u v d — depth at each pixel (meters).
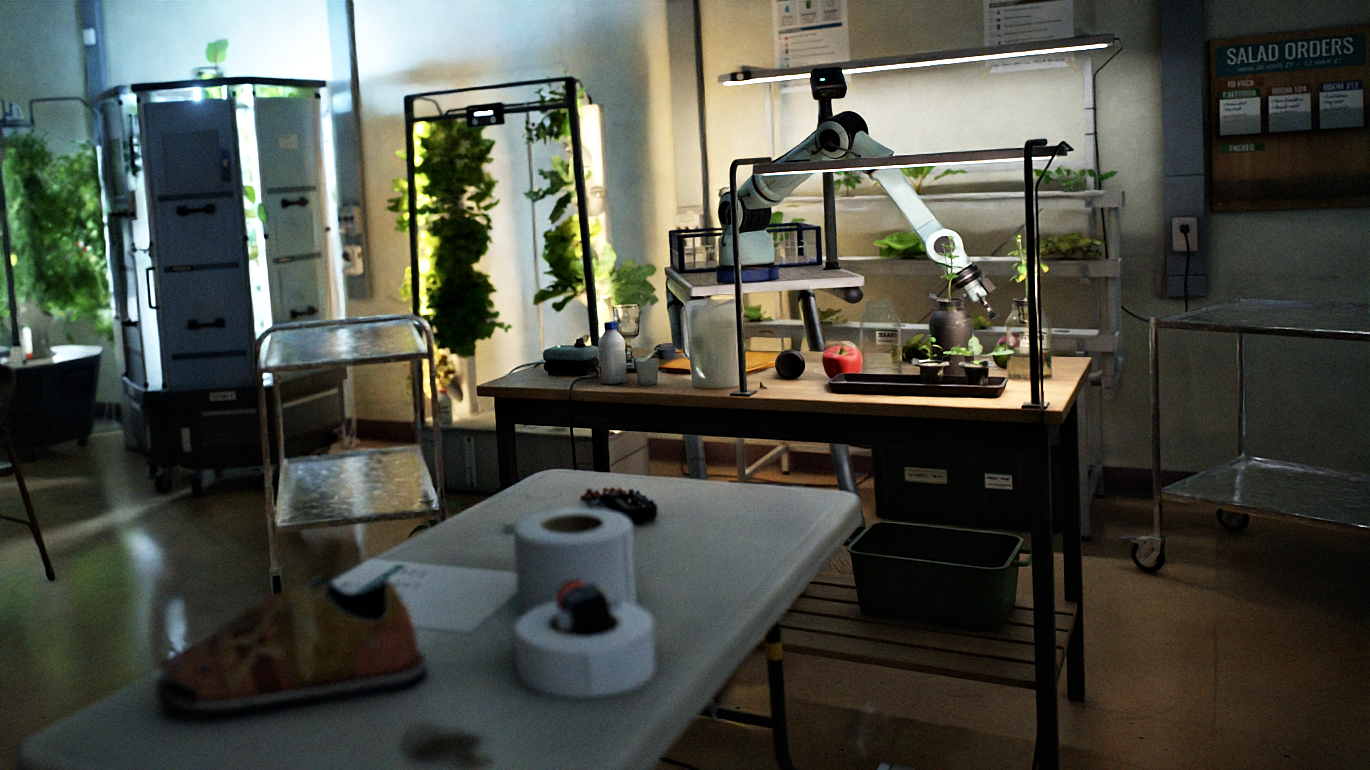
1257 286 4.028
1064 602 2.733
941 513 4.110
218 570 4.132
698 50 4.965
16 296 6.214
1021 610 2.703
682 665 1.348
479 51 5.520
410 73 5.733
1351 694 2.702
